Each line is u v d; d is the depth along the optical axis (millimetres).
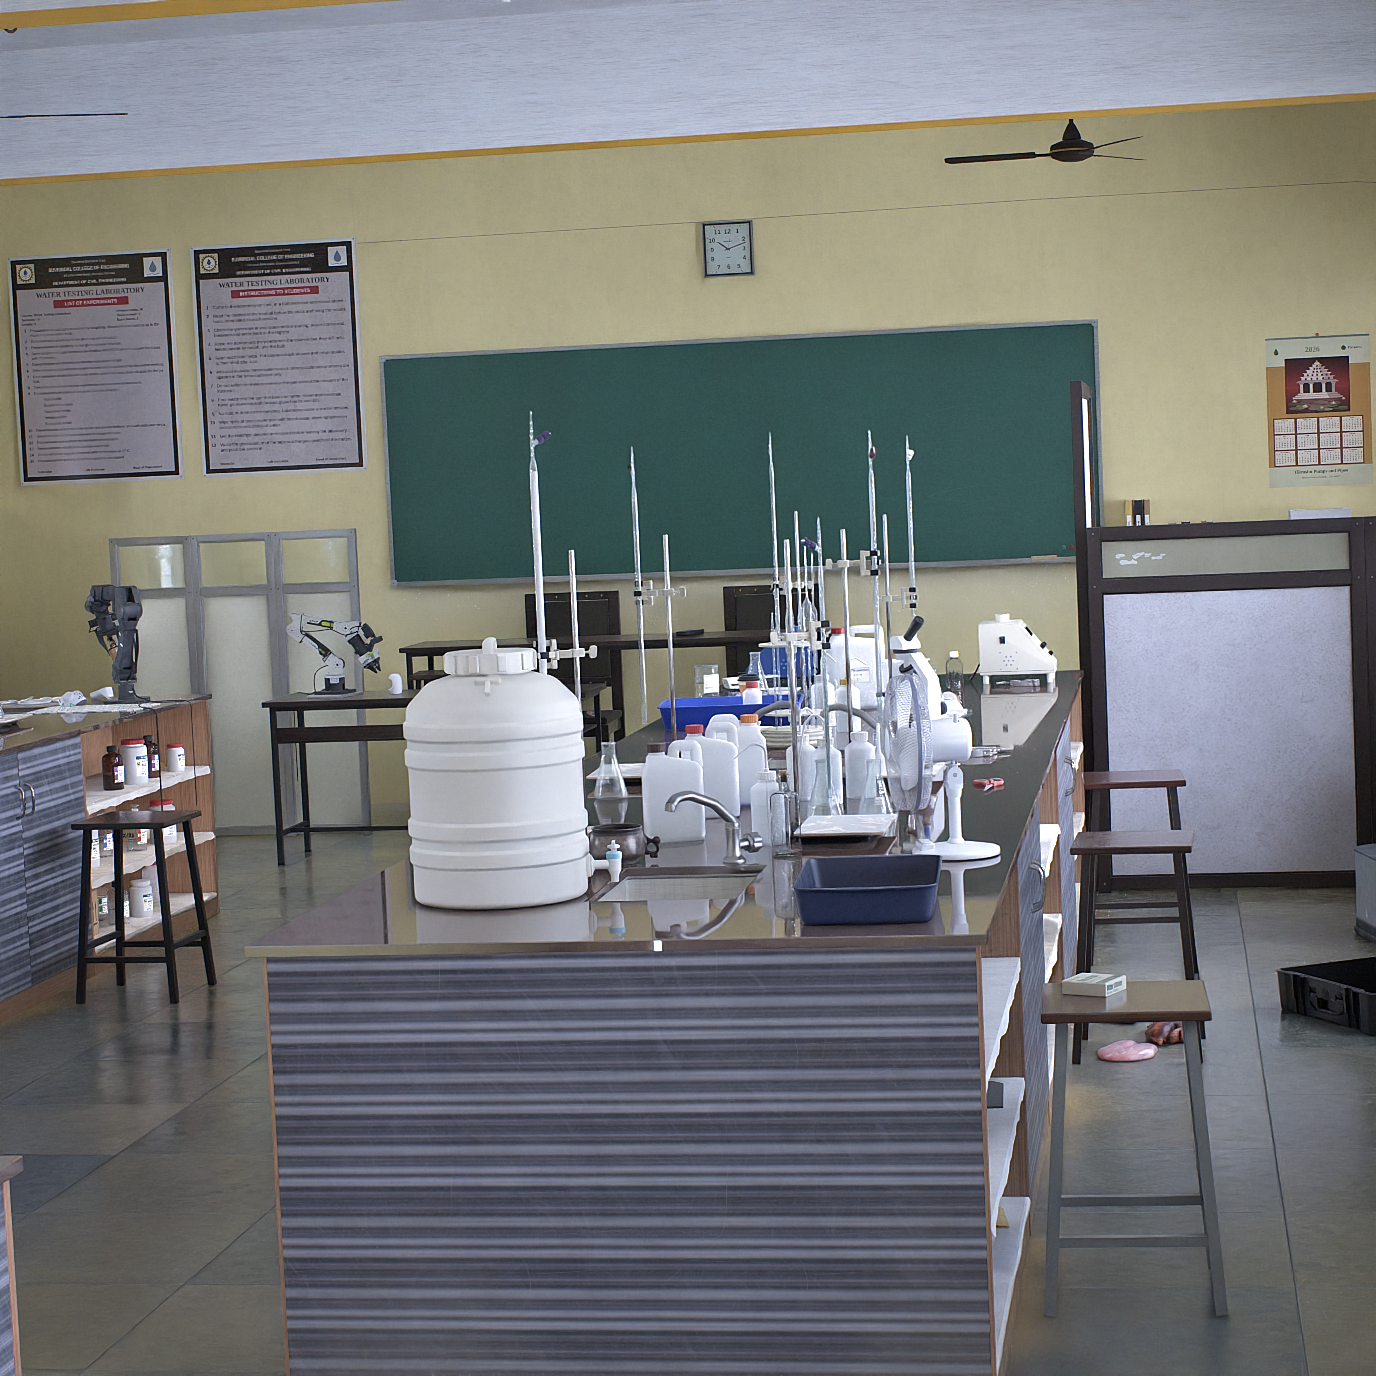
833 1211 5268
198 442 15613
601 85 11212
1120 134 14692
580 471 15269
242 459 15569
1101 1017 5848
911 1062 5222
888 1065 5229
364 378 15435
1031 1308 5965
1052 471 14869
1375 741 11177
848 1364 5287
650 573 15245
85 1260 6659
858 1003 5229
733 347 15083
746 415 15101
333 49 11372
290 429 15512
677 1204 5314
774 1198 5284
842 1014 5235
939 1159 5228
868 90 11048
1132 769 11355
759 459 15109
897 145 14878
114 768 11016
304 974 5394
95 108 11549
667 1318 5335
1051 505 14884
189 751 11844
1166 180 14674
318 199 15395
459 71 11298
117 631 11743
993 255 14845
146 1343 5995
